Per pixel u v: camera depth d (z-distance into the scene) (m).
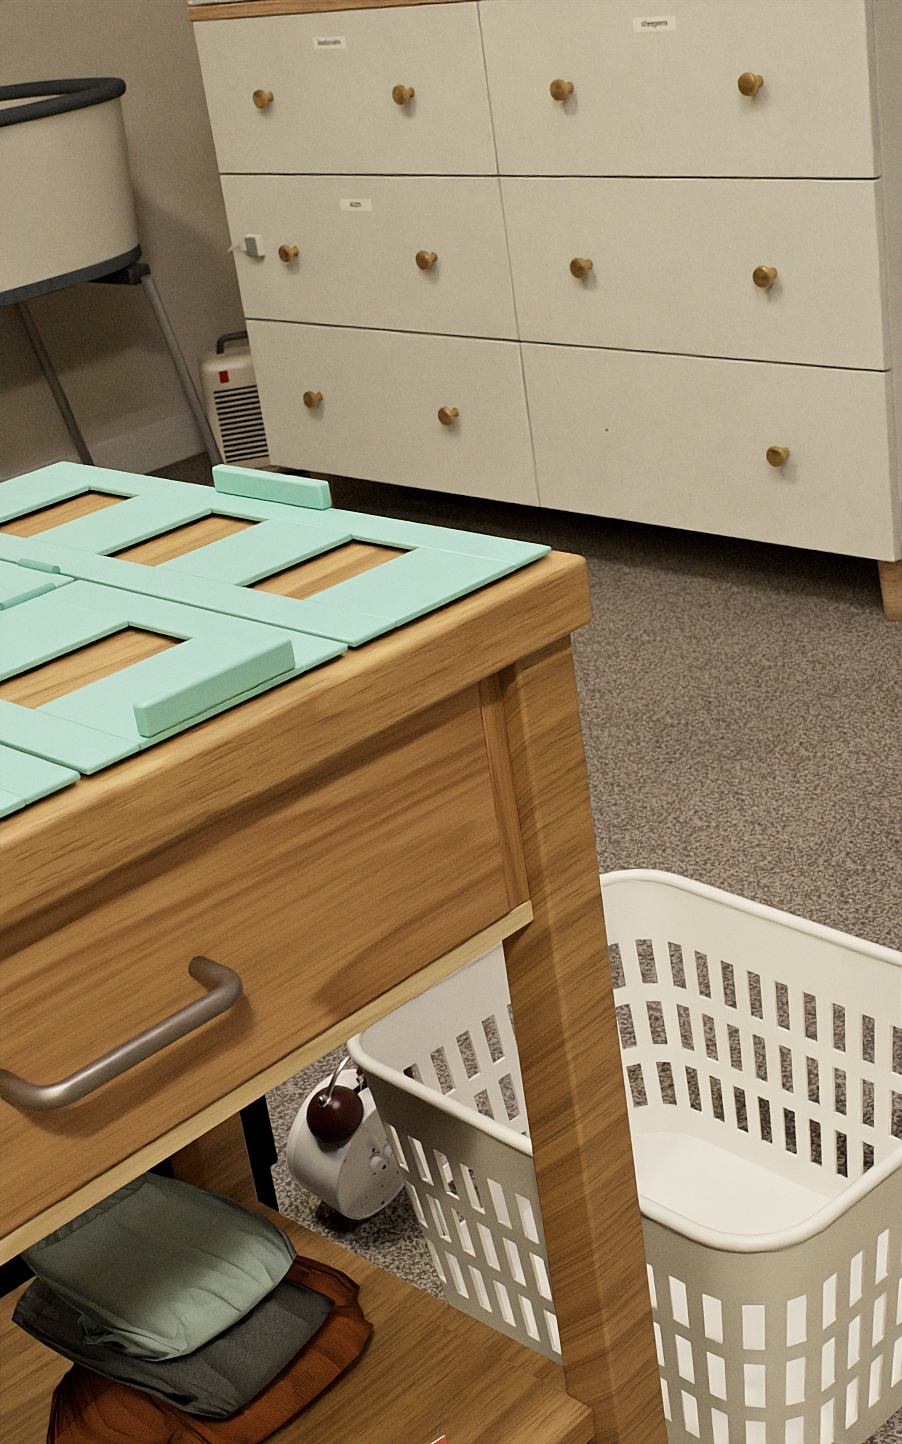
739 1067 1.856
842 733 2.488
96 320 3.902
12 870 0.752
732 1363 1.325
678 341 2.808
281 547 1.007
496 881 0.982
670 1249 1.308
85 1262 1.146
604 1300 1.099
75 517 1.130
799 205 2.586
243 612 0.925
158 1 3.871
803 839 2.247
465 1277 1.552
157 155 3.934
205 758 0.809
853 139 2.495
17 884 0.754
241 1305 1.100
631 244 2.802
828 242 2.576
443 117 2.961
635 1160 1.740
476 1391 1.166
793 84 2.526
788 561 3.079
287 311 3.369
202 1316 1.094
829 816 2.290
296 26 3.104
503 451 3.133
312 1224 1.724
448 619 0.900
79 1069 0.782
